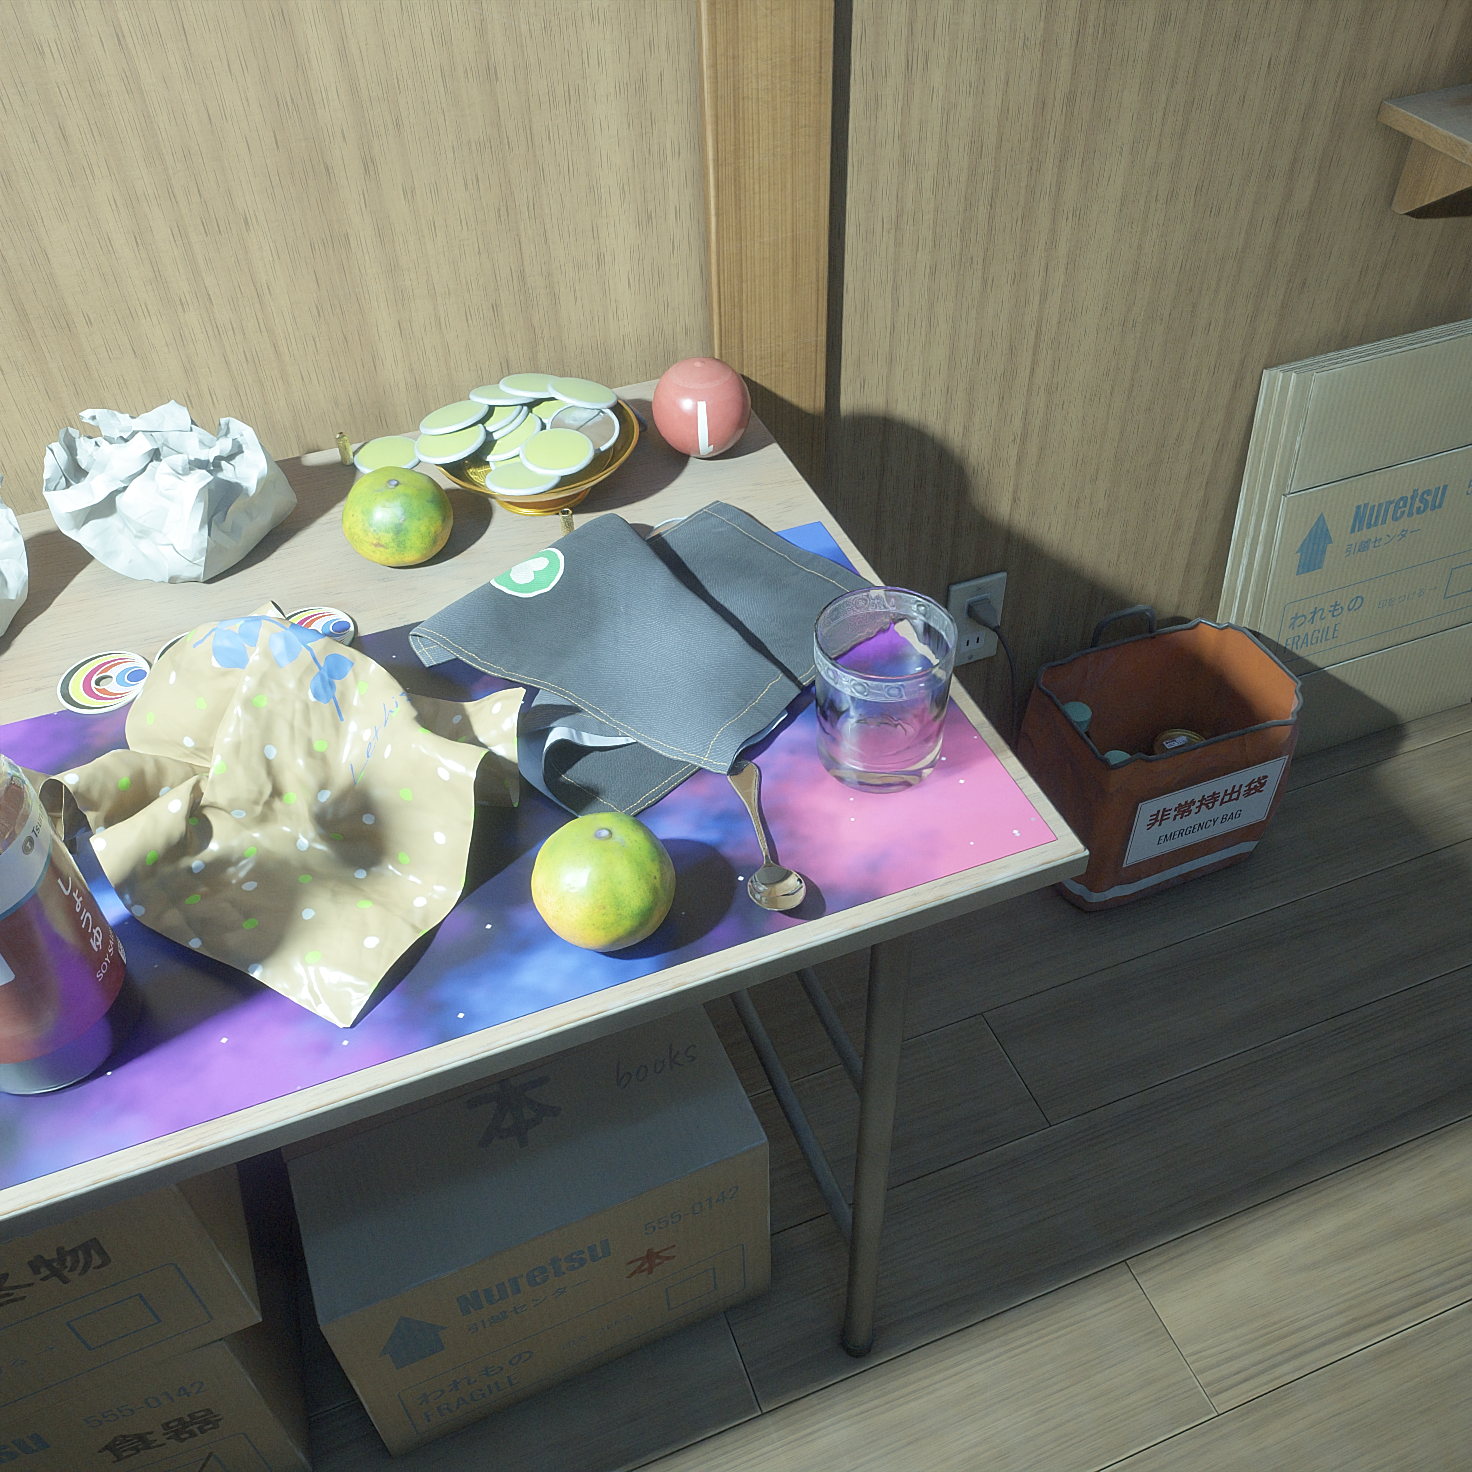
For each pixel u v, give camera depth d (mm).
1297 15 1274
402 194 1079
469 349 1184
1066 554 1636
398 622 983
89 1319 982
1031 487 1542
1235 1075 1558
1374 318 1570
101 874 816
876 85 1165
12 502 1124
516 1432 1300
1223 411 1577
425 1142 1186
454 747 767
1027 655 1732
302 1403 1297
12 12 912
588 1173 1162
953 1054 1586
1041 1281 1392
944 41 1163
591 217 1148
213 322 1089
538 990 748
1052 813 835
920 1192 1464
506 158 1090
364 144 1045
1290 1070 1562
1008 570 1617
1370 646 1835
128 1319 1002
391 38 1004
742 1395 1319
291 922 765
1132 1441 1283
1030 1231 1431
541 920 783
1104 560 1669
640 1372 1337
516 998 745
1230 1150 1492
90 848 831
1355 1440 1280
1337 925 1708
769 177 1166
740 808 843
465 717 874
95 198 1001
